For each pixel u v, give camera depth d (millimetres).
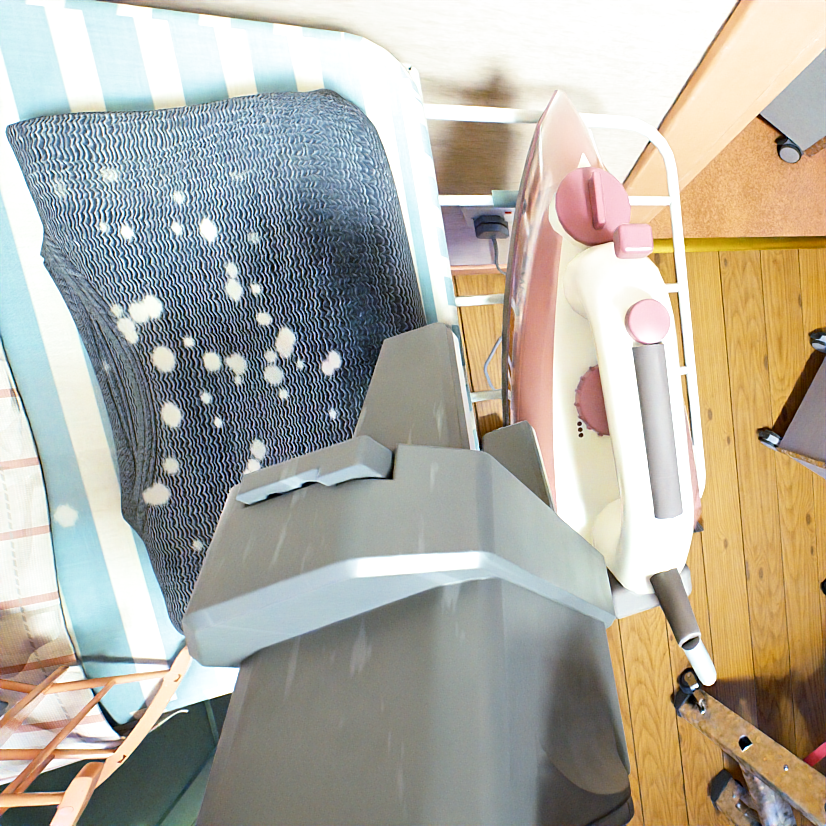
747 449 1393
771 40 309
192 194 176
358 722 66
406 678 68
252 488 70
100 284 178
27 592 196
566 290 200
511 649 77
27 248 189
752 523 1423
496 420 1114
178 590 196
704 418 1328
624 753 117
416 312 215
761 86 366
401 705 66
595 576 139
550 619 98
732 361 1347
